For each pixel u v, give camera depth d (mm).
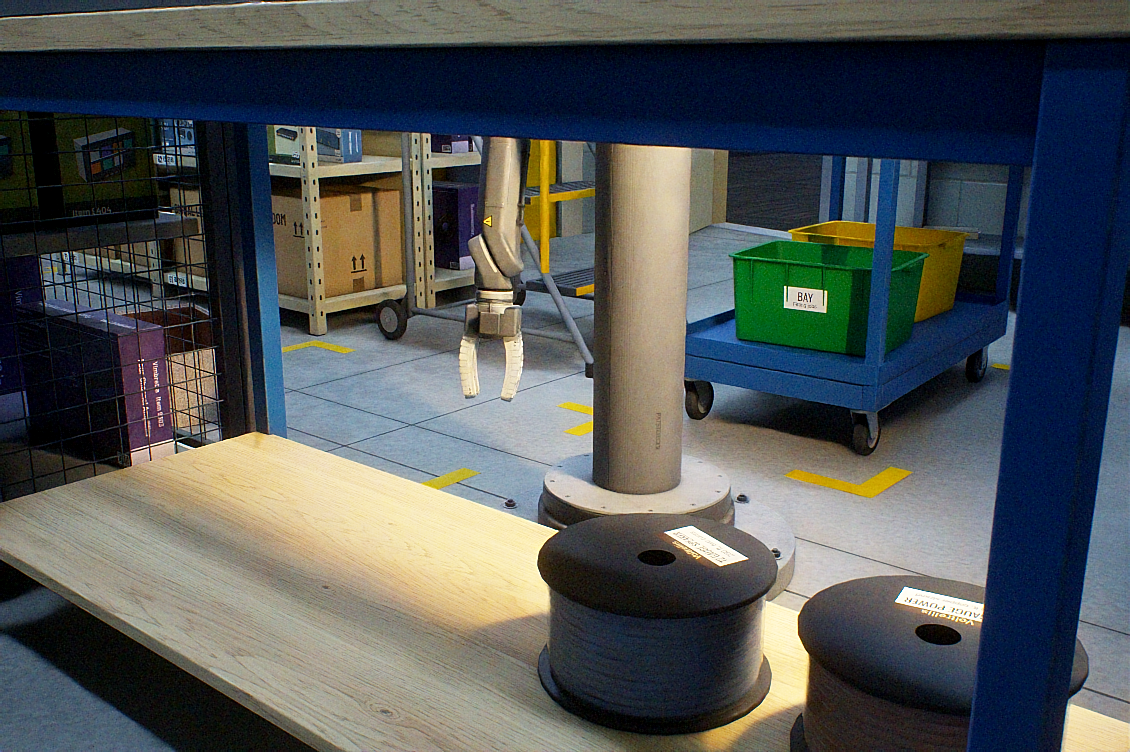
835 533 2037
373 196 3664
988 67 552
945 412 2755
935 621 1038
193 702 1490
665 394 1800
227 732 1423
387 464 2385
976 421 2686
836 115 608
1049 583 575
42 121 1794
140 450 1910
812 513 2128
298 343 3427
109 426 2014
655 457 1822
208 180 1907
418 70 807
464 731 1093
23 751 1383
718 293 4203
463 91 782
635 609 1059
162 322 3091
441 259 4129
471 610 1336
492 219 1865
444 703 1141
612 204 1726
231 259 1964
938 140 575
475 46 754
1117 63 506
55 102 1155
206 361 2613
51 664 1584
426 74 802
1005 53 546
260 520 1600
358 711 1126
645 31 658
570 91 722
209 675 1204
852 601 1076
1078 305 538
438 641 1264
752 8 611
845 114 605
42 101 1172
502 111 763
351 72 853
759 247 2705
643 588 1102
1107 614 1737
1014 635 593
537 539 1538
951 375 3088
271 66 914
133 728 1431
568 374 3088
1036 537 575
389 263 3767
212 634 1278
